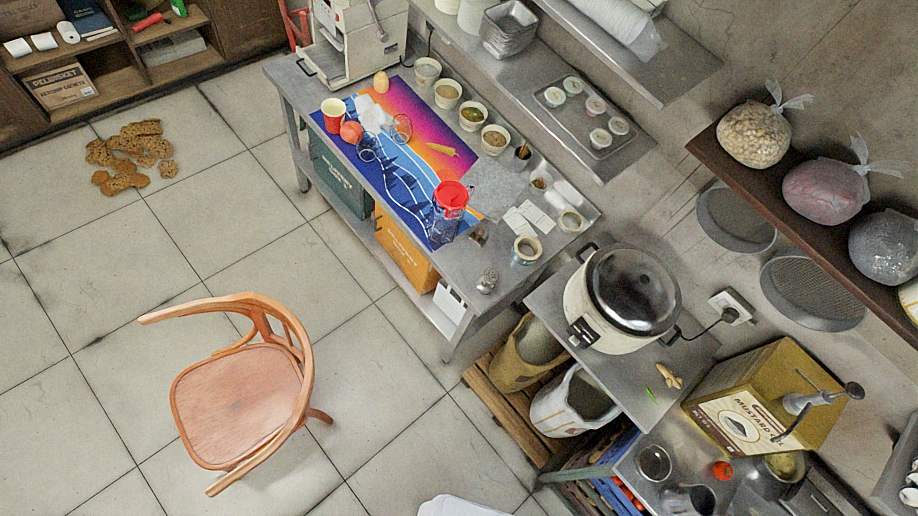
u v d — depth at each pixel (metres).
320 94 1.881
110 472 1.911
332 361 2.268
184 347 2.174
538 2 1.157
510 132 1.903
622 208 1.688
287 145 2.774
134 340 2.148
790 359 1.391
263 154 2.716
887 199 1.064
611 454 1.792
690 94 1.274
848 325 1.238
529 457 2.174
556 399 1.849
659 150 1.442
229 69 2.948
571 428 1.882
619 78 1.411
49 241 2.278
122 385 2.059
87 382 2.041
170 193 2.503
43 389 1.998
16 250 2.230
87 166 2.485
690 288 1.651
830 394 1.208
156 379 2.094
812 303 1.315
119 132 2.609
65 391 2.009
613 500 1.736
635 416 1.502
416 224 1.692
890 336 1.224
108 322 2.162
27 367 2.023
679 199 1.484
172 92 2.795
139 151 2.561
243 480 1.983
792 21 1.018
